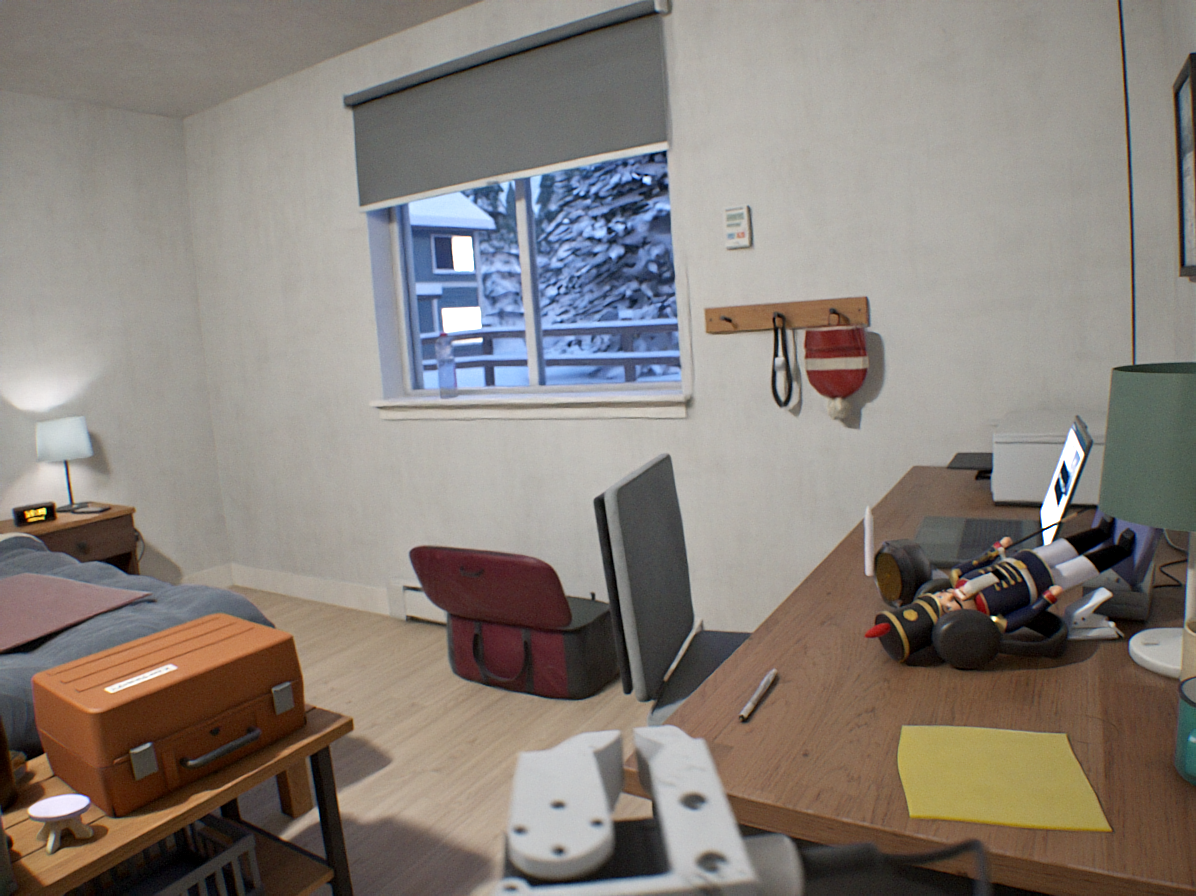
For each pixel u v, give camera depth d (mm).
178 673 1313
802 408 2423
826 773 756
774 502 2512
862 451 2346
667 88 2467
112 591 1916
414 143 3049
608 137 2613
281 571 3888
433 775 2157
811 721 860
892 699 893
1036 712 829
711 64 2415
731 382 2532
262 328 3716
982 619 934
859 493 2367
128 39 2790
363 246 3293
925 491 1922
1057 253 2003
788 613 1191
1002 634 1043
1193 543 885
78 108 3398
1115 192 1912
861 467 2354
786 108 2317
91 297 3485
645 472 1662
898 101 2152
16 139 3173
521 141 2792
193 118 3804
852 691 922
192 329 3931
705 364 2569
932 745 785
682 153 2508
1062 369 2036
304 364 3589
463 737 2365
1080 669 917
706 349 2560
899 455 2291
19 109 3176
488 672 2656
